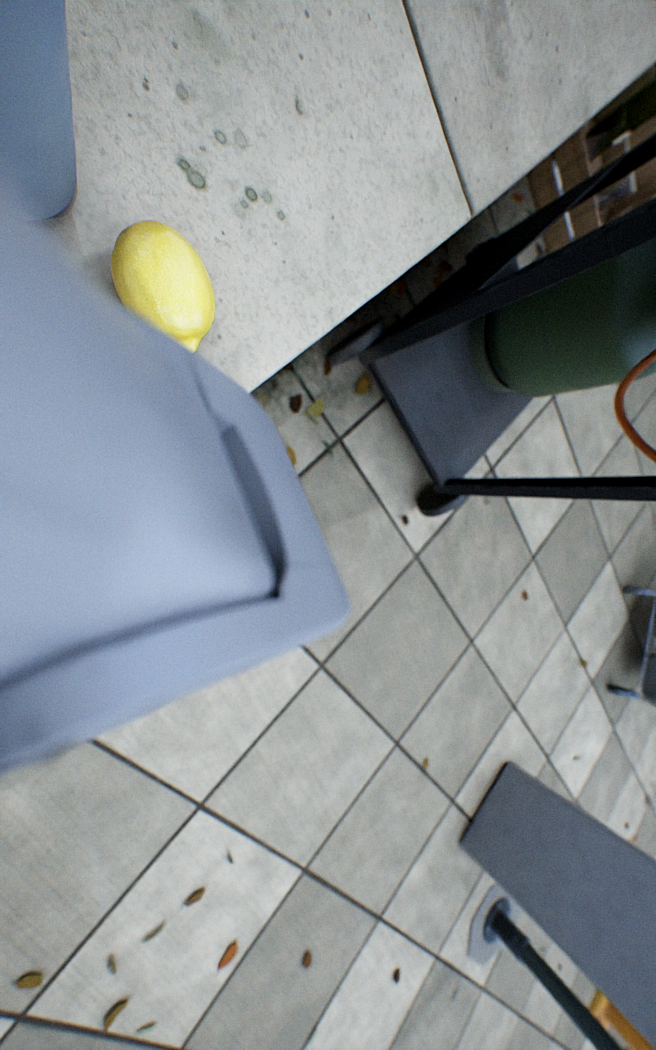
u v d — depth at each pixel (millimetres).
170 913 941
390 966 1369
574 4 493
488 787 1553
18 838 768
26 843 775
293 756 1064
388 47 375
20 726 59
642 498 694
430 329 743
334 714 1118
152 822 891
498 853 1387
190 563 60
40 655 58
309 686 1064
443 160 422
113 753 833
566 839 1313
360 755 1186
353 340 860
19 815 763
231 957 1035
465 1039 1654
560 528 1595
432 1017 1526
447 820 1443
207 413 90
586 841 1283
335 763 1141
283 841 1081
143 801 875
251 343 341
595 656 1881
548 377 924
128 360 50
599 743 2010
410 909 1392
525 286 581
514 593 1486
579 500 1644
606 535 1797
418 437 999
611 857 1229
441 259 1120
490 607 1421
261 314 342
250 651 76
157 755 878
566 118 512
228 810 985
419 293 1095
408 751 1294
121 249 248
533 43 468
